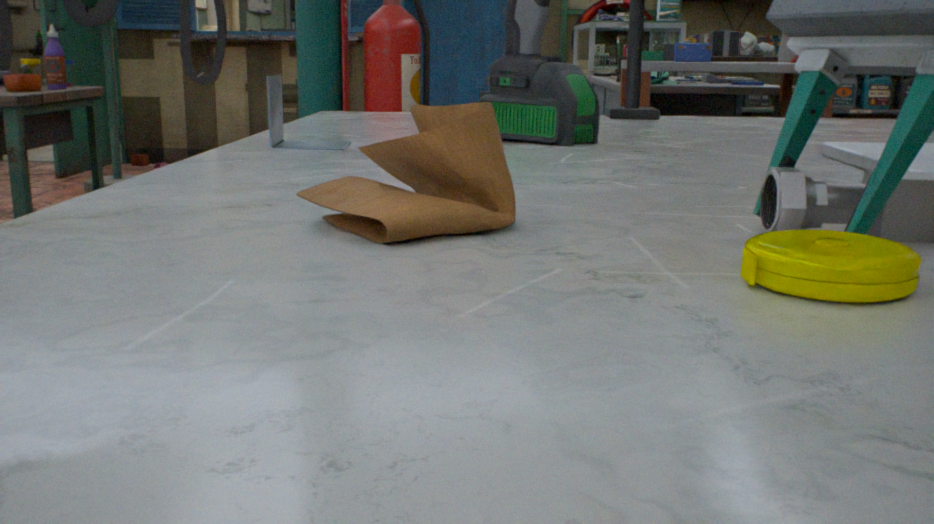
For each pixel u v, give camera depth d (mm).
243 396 225
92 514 168
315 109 2113
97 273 344
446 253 384
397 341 269
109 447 196
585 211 486
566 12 6559
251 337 271
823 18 431
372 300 312
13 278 335
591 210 489
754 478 186
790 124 451
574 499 176
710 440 203
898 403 226
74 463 189
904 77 6318
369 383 235
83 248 385
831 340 275
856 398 229
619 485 182
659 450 198
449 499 175
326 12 2068
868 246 330
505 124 837
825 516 171
